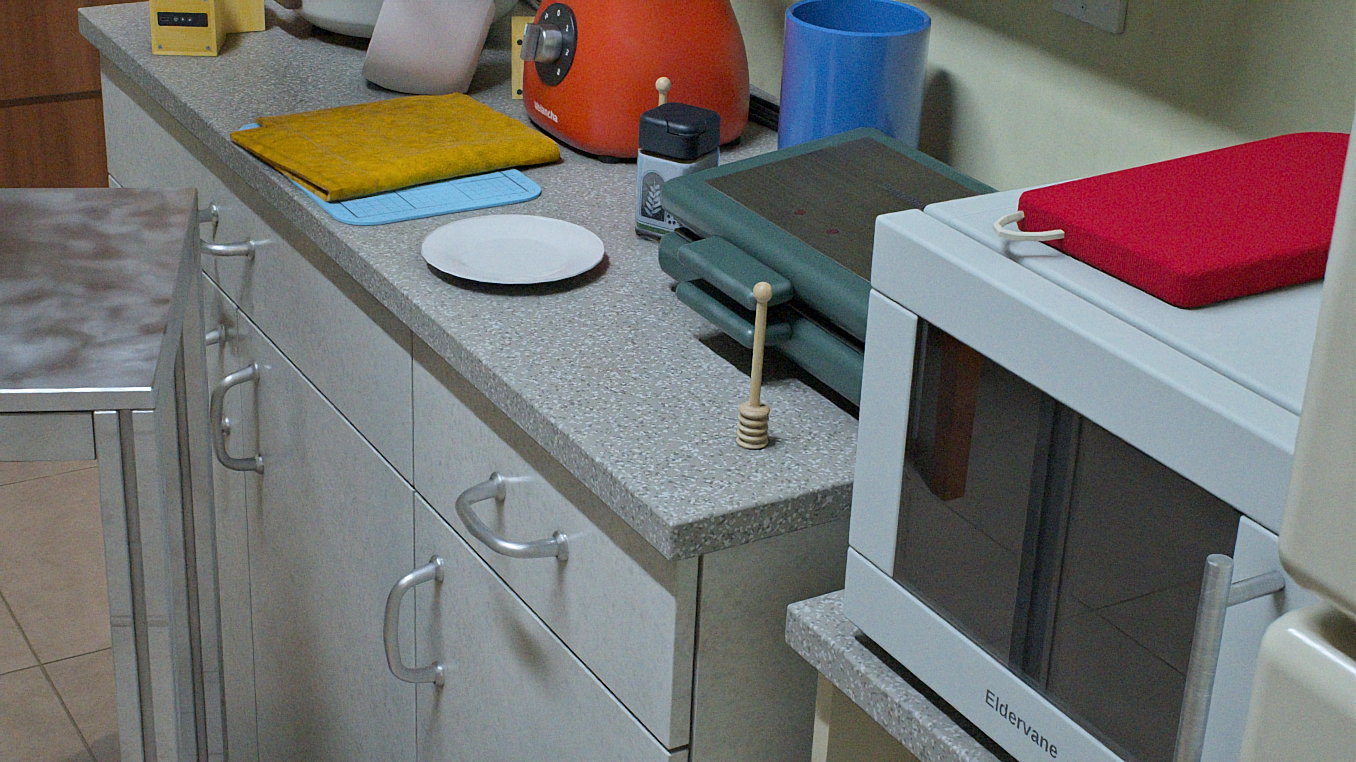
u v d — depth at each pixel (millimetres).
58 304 1537
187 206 1726
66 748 2499
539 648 1514
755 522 1306
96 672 2646
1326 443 515
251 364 1961
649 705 1377
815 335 1426
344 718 1924
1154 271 1064
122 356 1462
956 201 1186
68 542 2932
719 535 1295
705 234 1522
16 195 1732
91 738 2519
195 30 2074
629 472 1329
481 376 1479
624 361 1480
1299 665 538
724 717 1377
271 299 1891
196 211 1756
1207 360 1008
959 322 1118
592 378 1452
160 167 2115
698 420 1400
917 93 1752
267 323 1912
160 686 1514
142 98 2126
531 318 1540
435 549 1655
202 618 1892
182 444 1827
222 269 1999
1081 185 1153
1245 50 1527
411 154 1786
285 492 1955
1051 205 1124
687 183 1555
